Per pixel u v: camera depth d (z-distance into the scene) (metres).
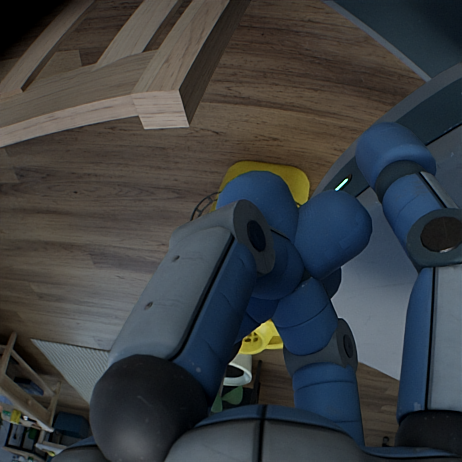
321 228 0.134
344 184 0.237
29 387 3.139
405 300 0.277
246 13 0.817
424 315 0.104
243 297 0.099
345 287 0.272
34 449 4.161
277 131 1.176
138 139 1.205
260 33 0.873
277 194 0.127
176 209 1.515
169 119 0.253
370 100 1.047
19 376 3.060
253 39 0.890
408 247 0.115
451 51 0.668
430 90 0.200
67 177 1.345
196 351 0.081
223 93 1.052
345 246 0.138
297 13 0.816
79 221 1.578
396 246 0.231
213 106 1.095
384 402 3.066
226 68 0.974
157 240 1.688
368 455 0.082
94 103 0.236
